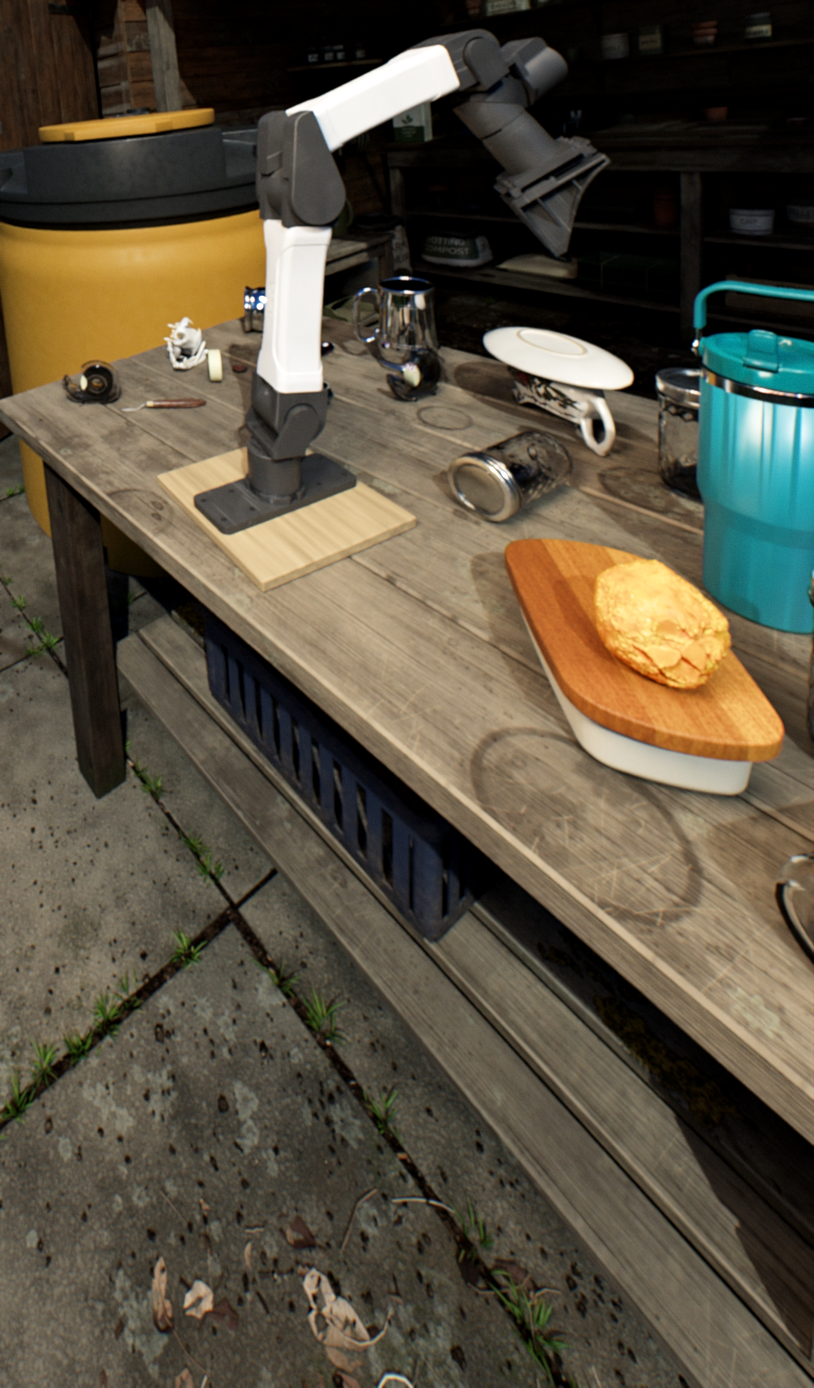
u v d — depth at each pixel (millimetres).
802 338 2242
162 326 1485
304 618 544
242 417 924
